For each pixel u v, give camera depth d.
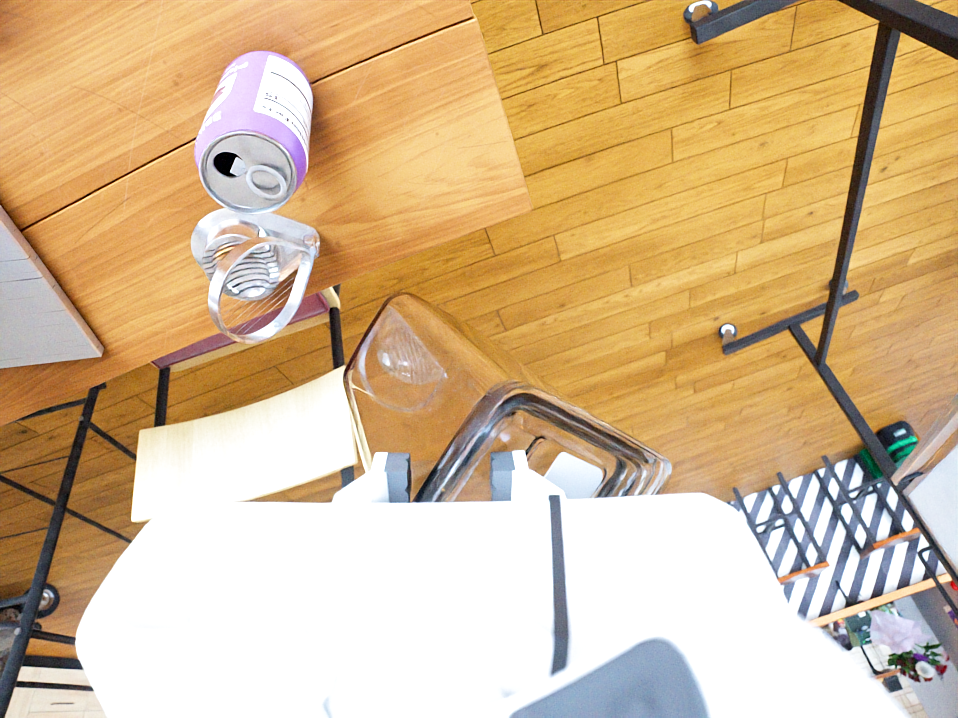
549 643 0.120
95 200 0.385
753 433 2.997
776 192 1.518
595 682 0.062
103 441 1.813
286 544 0.152
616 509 0.171
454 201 0.468
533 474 0.205
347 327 1.623
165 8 0.297
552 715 0.063
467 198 0.468
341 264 0.497
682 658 0.056
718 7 0.993
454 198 0.465
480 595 0.140
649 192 1.435
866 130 0.990
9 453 1.751
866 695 0.053
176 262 0.451
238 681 0.104
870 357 2.560
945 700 4.768
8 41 0.290
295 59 0.341
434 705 0.119
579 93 1.162
